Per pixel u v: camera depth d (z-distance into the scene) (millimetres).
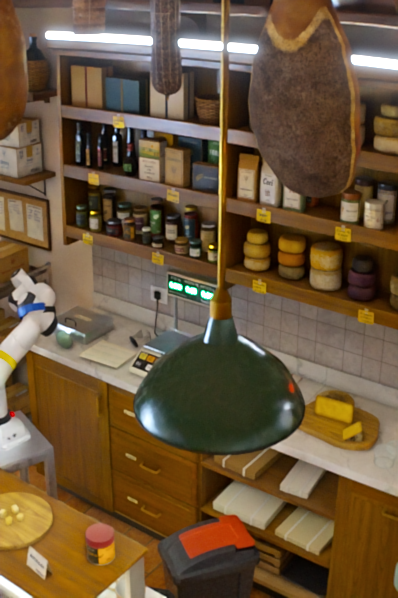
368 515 3276
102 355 4151
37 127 4587
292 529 3702
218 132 3612
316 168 1724
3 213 5042
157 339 4110
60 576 2080
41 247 4903
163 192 3902
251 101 1769
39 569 2079
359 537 3336
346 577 3440
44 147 4674
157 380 1471
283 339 4017
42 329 3602
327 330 3846
